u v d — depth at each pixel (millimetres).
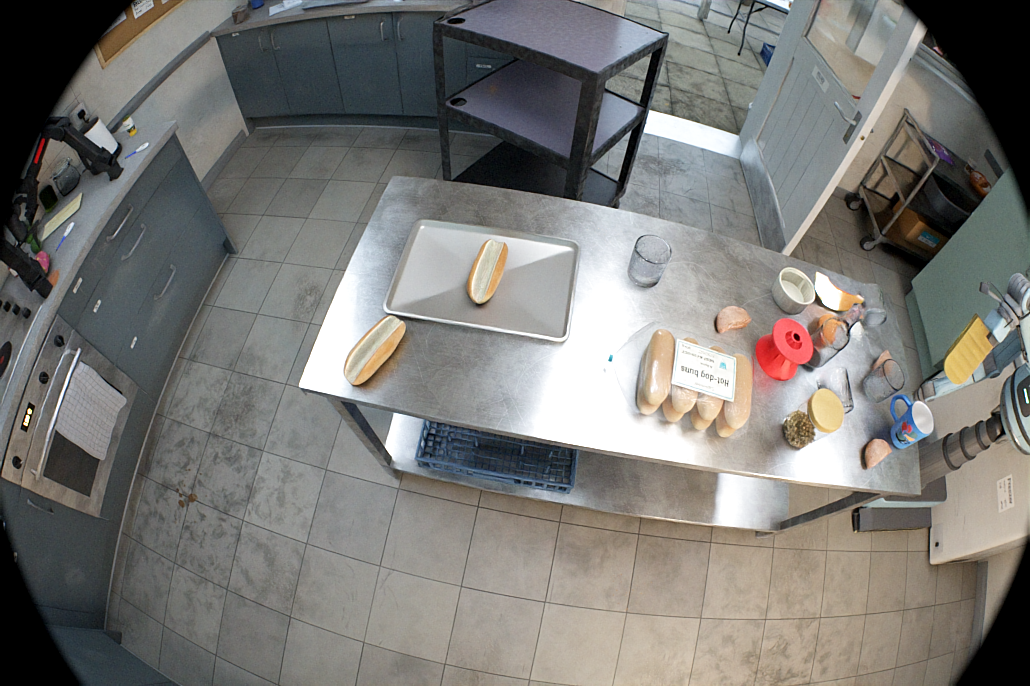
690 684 1443
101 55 1101
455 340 978
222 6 1765
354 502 1696
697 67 3228
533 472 1571
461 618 1541
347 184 2384
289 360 1926
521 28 1330
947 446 1332
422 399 921
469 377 945
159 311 1644
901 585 1569
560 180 2169
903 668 1377
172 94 1752
